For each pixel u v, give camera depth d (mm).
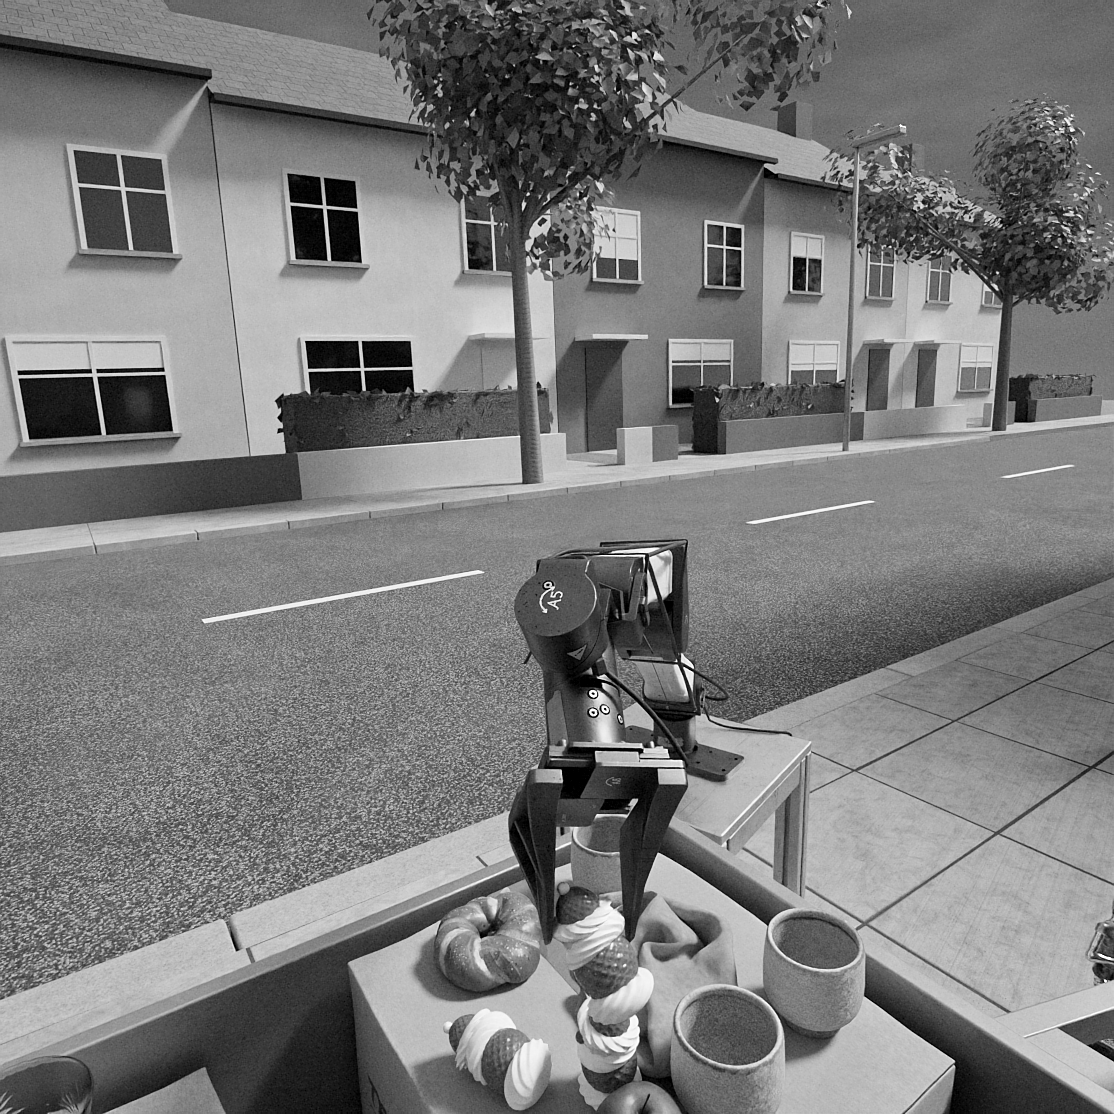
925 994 624
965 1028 596
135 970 1685
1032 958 1621
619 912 497
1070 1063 913
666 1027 573
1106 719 2734
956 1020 602
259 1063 687
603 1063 525
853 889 1873
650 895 708
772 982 597
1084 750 2516
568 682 541
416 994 658
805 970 573
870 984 670
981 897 1822
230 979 668
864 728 2749
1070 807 2186
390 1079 620
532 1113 542
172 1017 636
